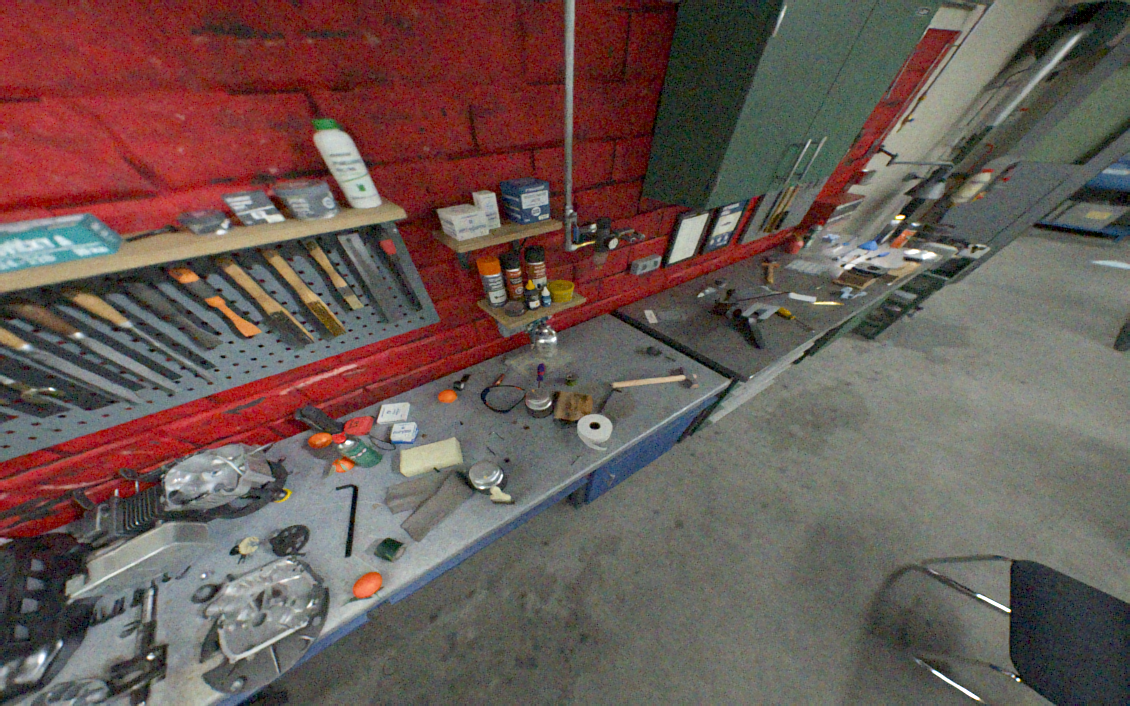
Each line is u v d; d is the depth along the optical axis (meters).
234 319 0.695
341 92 0.594
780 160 1.051
